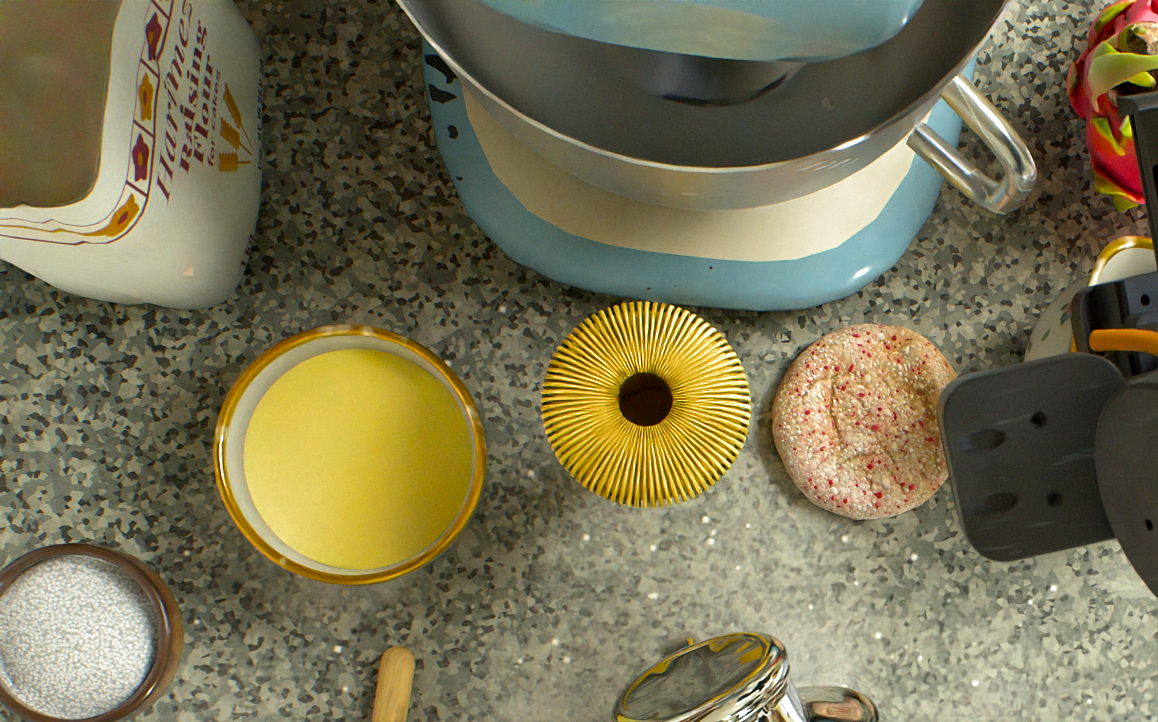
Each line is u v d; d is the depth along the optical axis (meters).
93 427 0.712
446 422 0.704
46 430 0.709
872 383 0.746
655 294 0.718
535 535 0.737
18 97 0.642
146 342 0.715
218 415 0.719
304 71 0.724
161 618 0.682
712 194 0.598
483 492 0.721
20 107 0.645
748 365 0.750
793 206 0.717
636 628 0.743
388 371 0.700
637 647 0.743
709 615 0.747
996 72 0.766
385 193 0.729
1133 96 0.537
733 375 0.635
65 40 0.636
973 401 0.479
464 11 0.644
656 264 0.710
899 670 0.759
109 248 0.603
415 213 0.731
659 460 0.627
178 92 0.614
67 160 0.645
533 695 0.737
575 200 0.704
